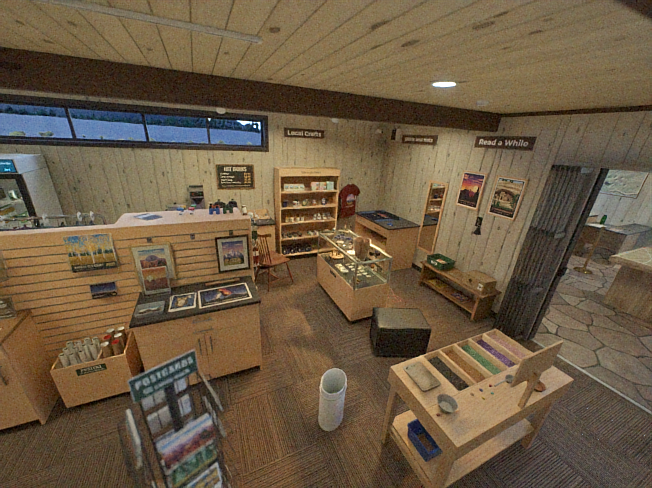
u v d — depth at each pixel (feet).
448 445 4.961
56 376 7.063
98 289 7.646
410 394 5.821
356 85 7.140
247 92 7.258
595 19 2.921
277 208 16.478
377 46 4.117
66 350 7.480
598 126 8.735
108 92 6.126
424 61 4.740
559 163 9.549
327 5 2.931
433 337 11.335
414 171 16.450
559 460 7.078
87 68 5.847
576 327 12.482
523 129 10.735
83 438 6.993
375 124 17.894
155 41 4.444
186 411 3.777
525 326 11.541
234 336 8.290
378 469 6.673
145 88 6.365
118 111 12.632
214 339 8.035
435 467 6.081
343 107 8.494
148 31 4.005
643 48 3.638
